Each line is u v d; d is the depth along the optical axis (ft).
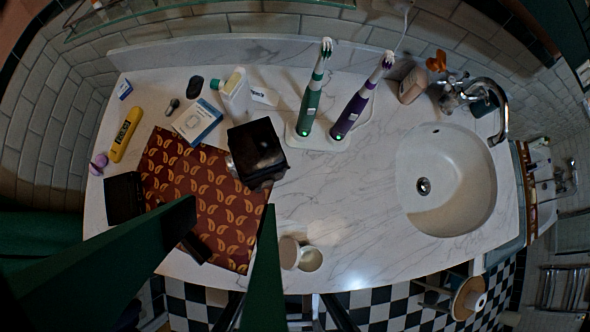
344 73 1.585
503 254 2.047
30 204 0.553
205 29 1.188
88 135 1.557
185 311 2.803
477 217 1.483
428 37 1.186
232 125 1.329
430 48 1.288
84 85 1.377
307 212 1.202
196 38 1.202
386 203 1.273
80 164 1.414
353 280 1.082
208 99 1.373
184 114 1.208
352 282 1.076
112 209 0.917
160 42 1.169
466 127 1.603
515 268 3.682
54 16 0.471
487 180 1.606
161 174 1.148
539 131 2.400
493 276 3.608
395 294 3.428
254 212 1.157
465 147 1.826
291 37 1.274
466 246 1.210
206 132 1.230
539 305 1.822
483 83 1.111
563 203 2.415
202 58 1.390
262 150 0.835
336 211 1.223
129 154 1.156
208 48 1.294
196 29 1.173
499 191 1.420
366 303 3.329
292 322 2.721
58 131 1.039
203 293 3.043
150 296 2.382
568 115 1.536
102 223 0.942
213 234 1.078
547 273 2.096
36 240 0.413
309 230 1.167
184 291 2.983
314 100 0.888
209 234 1.074
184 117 1.199
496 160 1.536
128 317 1.249
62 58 0.913
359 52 1.358
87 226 0.893
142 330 1.687
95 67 1.256
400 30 1.179
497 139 0.997
